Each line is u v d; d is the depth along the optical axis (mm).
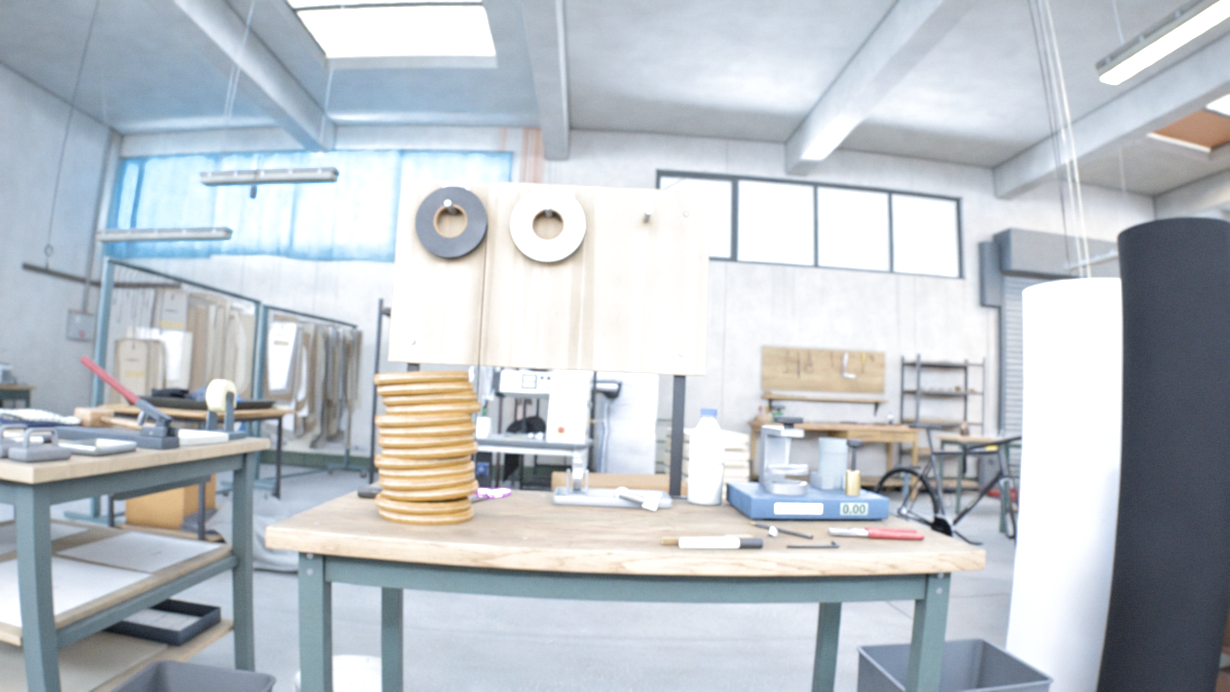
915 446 7423
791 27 5631
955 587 3619
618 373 6099
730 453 5659
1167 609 1277
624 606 3292
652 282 1586
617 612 3190
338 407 6898
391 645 1463
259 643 2394
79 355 7705
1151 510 1350
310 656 998
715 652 2675
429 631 2759
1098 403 1814
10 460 997
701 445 1470
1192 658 1222
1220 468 1246
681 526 1202
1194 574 1247
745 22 5623
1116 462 1774
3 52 5480
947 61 5860
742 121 7831
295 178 4841
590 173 8311
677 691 2277
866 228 8464
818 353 8214
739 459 5630
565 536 1074
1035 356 2024
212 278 8115
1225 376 1257
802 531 1176
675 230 1595
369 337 8116
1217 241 1282
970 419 8227
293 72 6733
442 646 2597
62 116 6902
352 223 8080
